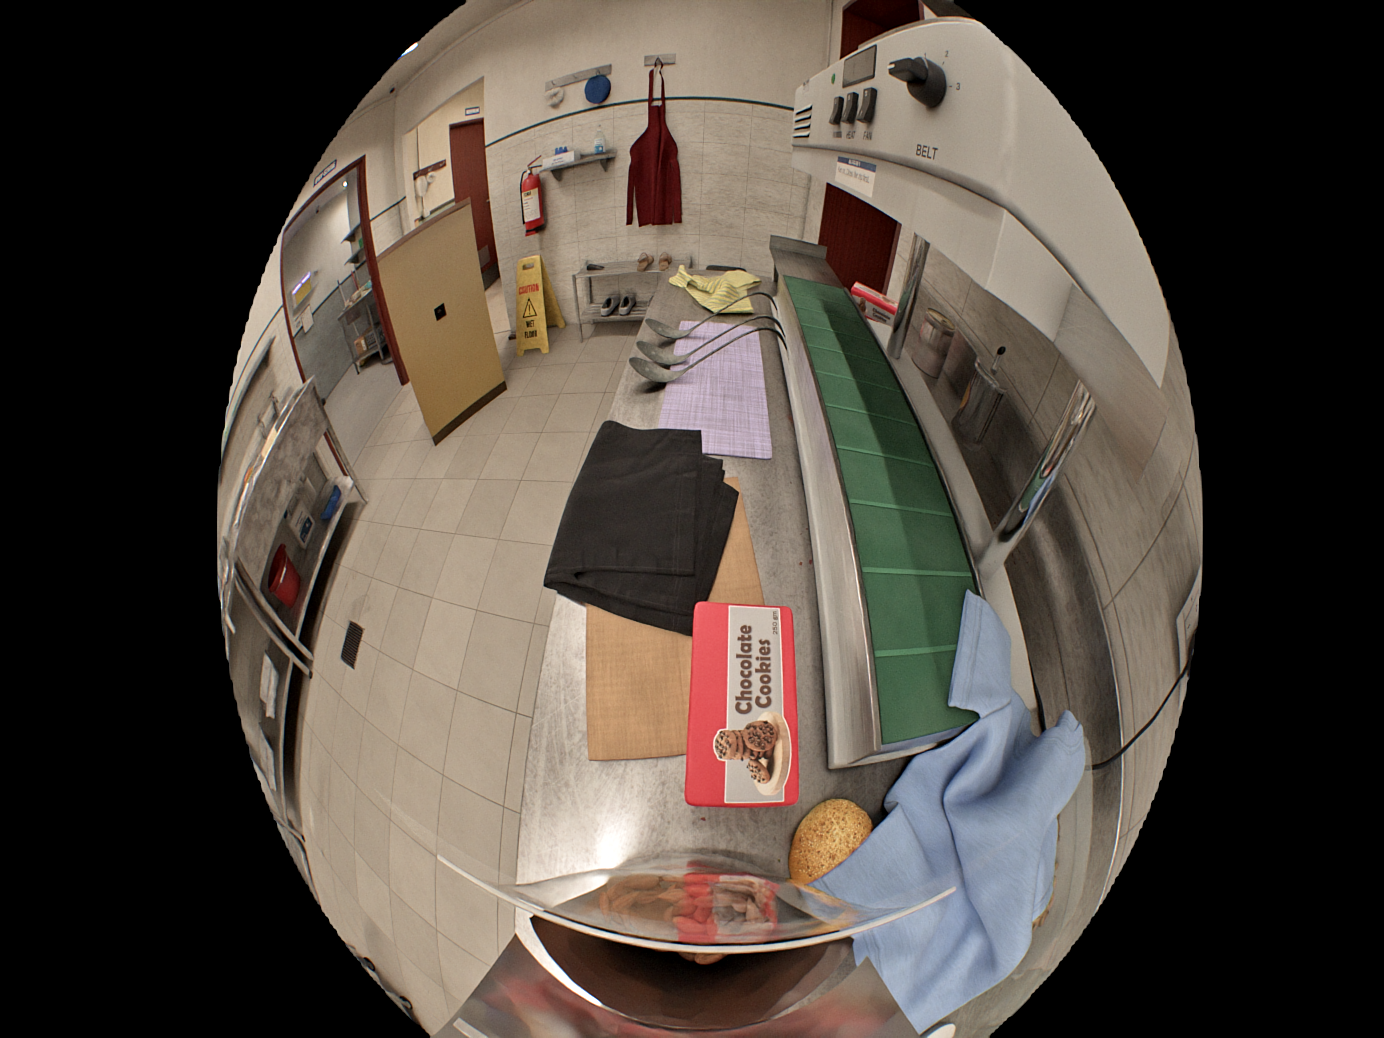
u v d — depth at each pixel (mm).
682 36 935
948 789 214
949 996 88
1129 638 151
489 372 1823
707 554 345
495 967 52
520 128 1261
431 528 1404
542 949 149
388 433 1821
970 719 197
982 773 193
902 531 288
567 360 2163
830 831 198
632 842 217
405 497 1501
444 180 1723
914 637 236
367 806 637
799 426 424
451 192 1912
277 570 694
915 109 90
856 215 1456
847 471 322
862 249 1595
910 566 269
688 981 115
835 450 330
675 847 218
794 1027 60
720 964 135
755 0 679
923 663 224
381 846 571
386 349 2776
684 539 349
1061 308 79
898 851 181
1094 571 242
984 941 104
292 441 676
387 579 1221
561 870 195
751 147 1532
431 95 661
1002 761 208
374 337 2363
